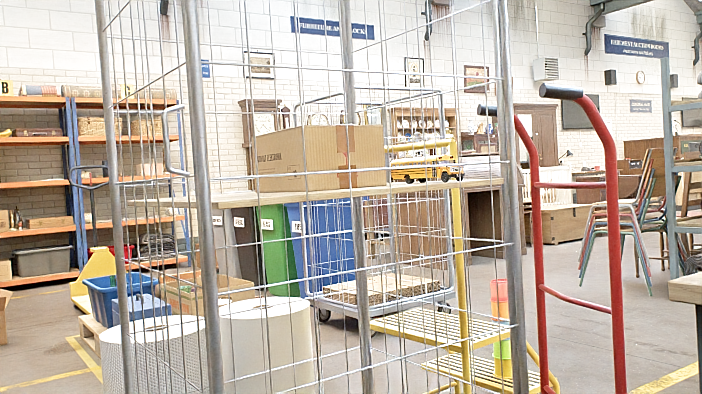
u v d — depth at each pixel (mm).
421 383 2732
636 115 13483
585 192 7604
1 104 6492
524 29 11380
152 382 1861
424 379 2781
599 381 2627
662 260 5009
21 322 4615
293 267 4750
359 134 1395
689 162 3879
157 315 3155
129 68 7290
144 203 1449
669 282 578
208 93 7850
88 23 7037
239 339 2091
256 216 5163
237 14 8088
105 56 1560
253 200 1078
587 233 4517
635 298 4116
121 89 6669
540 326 1676
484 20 10771
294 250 4542
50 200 6795
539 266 1668
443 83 10198
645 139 12739
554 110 11025
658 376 2646
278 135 1423
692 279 577
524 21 11381
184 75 7673
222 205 1045
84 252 6446
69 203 6859
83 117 6994
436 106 10102
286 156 1395
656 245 6466
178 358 1895
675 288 573
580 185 1415
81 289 5127
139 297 3464
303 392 2160
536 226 1666
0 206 6521
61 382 3092
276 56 8413
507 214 1459
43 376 3215
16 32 6624
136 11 7344
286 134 1386
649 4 13809
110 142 1564
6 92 6050
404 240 6205
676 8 14468
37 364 3449
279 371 2097
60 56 6866
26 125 6666
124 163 7246
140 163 7350
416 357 3114
